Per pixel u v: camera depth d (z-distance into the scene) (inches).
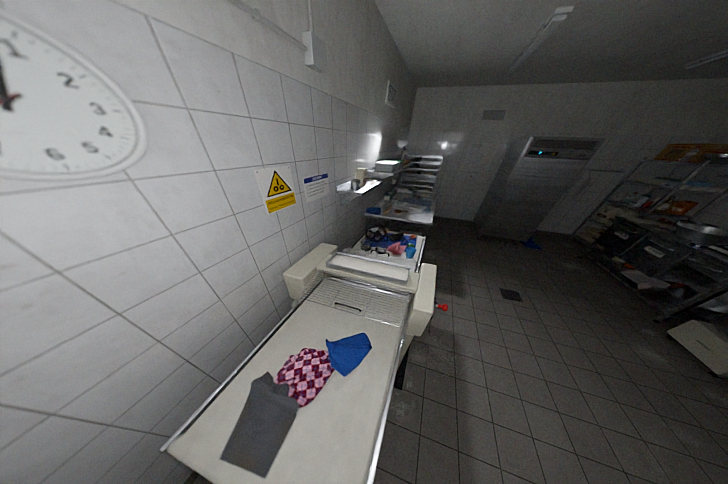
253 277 35.16
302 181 40.51
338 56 40.04
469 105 114.94
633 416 47.06
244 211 29.57
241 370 28.06
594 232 122.13
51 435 17.46
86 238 16.19
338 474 19.21
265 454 20.17
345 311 34.21
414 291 36.87
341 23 38.08
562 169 94.46
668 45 60.40
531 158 95.66
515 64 73.95
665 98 91.59
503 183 110.55
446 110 119.69
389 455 39.59
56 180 13.19
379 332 33.73
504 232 121.98
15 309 14.08
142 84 16.68
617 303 82.11
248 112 25.89
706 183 85.27
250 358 29.22
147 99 17.19
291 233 41.98
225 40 21.30
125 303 19.66
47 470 17.84
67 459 18.89
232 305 32.48
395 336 33.15
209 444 20.72
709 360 56.51
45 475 17.81
